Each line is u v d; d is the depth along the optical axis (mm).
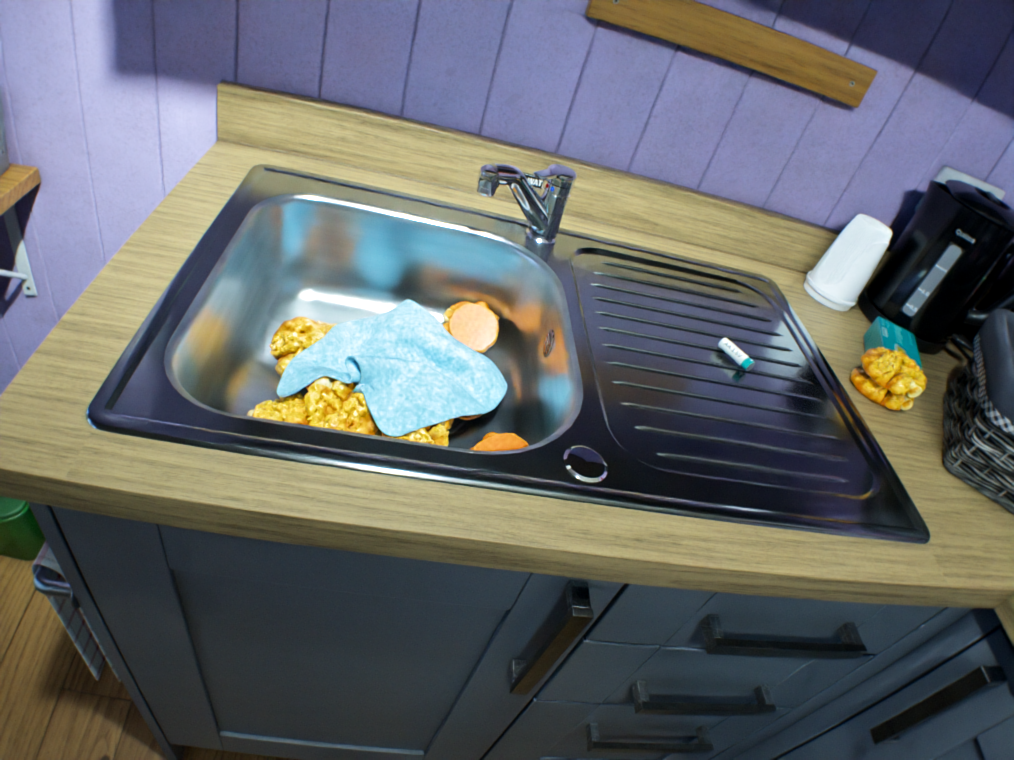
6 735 930
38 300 1018
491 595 550
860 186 902
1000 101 799
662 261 878
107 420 437
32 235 930
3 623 1069
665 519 509
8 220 902
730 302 845
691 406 643
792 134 848
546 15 742
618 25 734
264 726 832
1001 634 576
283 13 731
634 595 556
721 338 765
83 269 978
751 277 917
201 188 718
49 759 929
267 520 428
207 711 774
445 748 877
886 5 721
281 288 821
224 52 759
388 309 865
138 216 918
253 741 864
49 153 837
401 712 783
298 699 752
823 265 914
